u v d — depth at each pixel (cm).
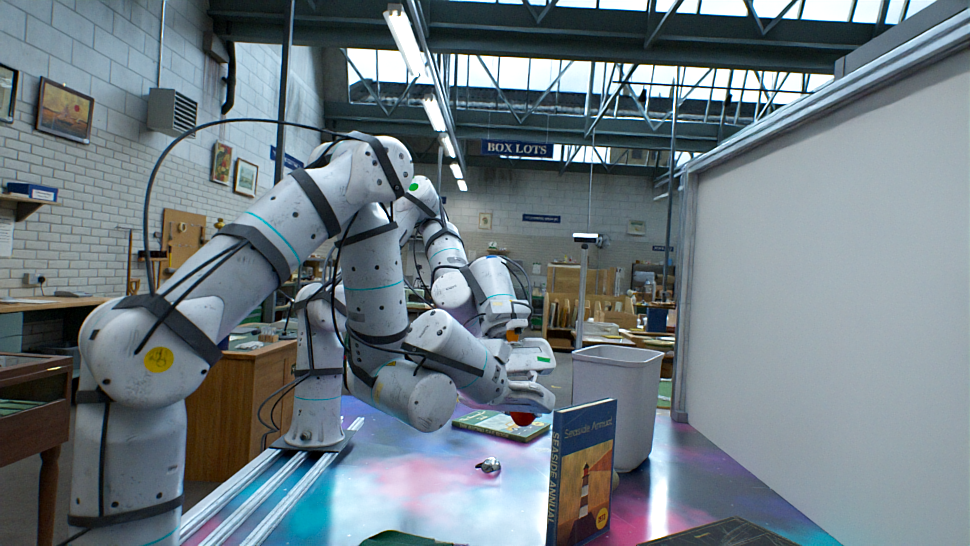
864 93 110.8
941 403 88.6
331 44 666.5
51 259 447.6
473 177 1545.5
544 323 965.0
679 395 203.8
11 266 410.8
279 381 355.9
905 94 100.7
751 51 659.2
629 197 1538.9
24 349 426.8
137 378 60.7
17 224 413.8
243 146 766.3
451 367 91.1
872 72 105.6
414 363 95.0
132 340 60.2
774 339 141.8
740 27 646.1
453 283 127.9
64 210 457.5
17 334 362.5
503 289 125.0
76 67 461.2
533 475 138.1
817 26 642.8
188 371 64.1
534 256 1542.5
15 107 406.0
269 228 71.4
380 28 663.3
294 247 73.4
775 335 141.4
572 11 646.4
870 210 108.3
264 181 841.3
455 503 118.9
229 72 700.7
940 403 88.8
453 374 92.3
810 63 658.2
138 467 66.8
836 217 119.0
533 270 1541.6
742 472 149.8
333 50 1060.1
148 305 60.8
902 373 97.3
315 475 126.1
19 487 293.7
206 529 101.1
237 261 68.7
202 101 655.9
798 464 127.6
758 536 104.4
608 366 143.6
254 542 94.0
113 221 516.9
